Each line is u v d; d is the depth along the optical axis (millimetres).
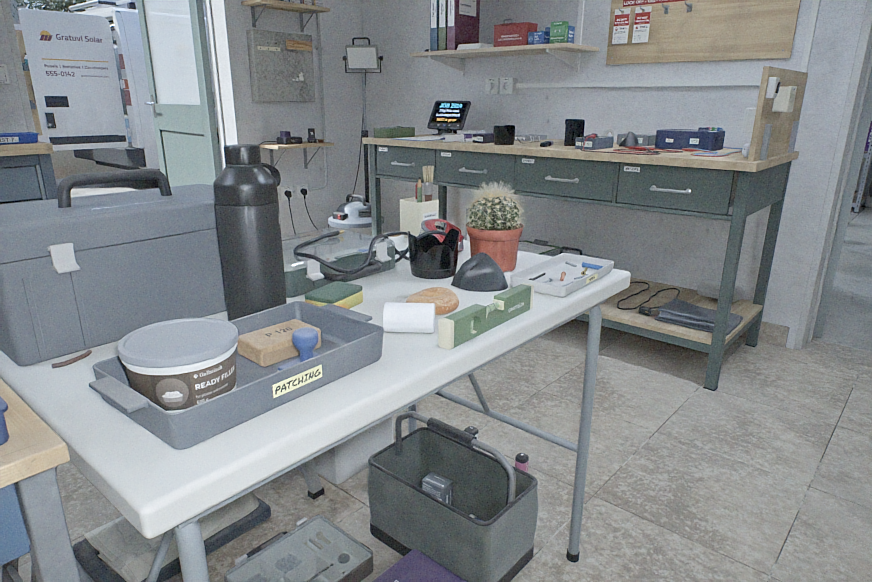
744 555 1449
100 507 1610
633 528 1539
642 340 2746
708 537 1509
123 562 1311
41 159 2137
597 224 3140
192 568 598
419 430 1583
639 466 1800
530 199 3375
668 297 2712
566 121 2613
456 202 3735
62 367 774
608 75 2915
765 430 2000
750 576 1385
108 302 833
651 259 2992
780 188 2409
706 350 2252
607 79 2923
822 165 2425
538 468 1789
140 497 522
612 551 1460
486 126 3374
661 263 2963
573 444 1353
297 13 3523
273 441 609
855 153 2511
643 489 1694
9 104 2568
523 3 3119
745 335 2769
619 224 3060
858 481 1734
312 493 1640
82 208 841
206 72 3396
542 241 3117
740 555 1449
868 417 2085
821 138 2406
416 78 3711
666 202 2221
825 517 1583
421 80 3688
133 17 6263
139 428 632
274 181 859
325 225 4020
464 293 1076
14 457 475
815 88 2380
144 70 6389
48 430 514
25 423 525
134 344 652
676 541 1494
